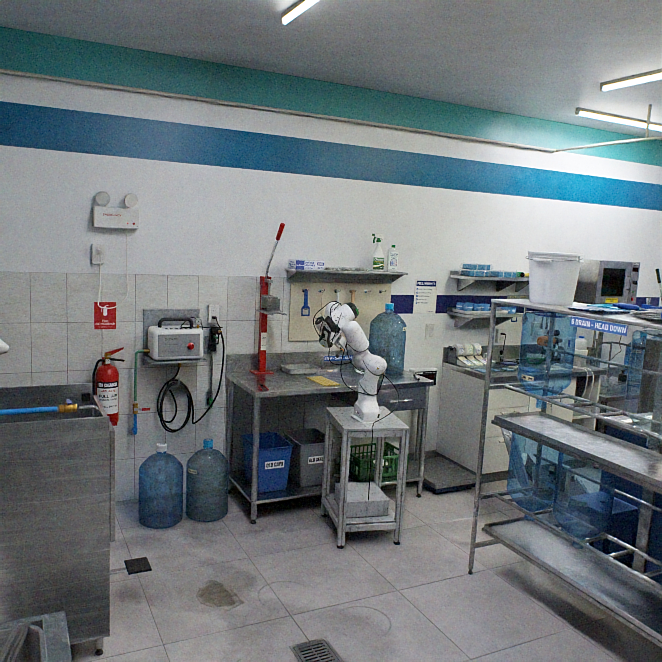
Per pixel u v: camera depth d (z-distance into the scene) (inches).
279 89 167.20
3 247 144.47
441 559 144.81
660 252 242.28
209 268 166.29
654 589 115.05
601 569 121.88
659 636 100.36
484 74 157.31
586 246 224.62
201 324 164.09
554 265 122.34
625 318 105.12
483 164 199.69
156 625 115.16
